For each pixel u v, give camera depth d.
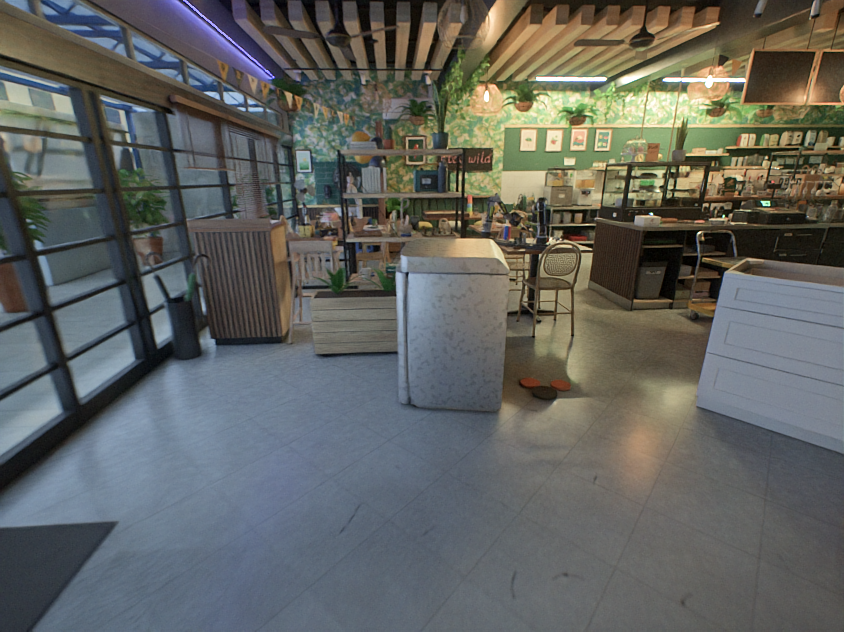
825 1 3.538
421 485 1.945
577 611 1.375
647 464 2.075
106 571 1.529
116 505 1.840
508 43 5.278
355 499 1.863
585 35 4.989
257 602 1.413
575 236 8.384
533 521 1.736
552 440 2.270
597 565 1.537
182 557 1.584
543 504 1.826
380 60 5.785
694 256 4.781
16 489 1.940
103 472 2.049
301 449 2.211
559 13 4.458
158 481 1.984
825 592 1.431
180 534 1.686
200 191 8.002
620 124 7.964
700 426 2.386
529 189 8.241
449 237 3.410
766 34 4.319
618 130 7.996
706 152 8.055
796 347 2.115
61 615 1.376
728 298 2.272
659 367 3.127
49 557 1.582
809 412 2.135
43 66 2.179
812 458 2.109
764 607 1.383
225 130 4.416
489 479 1.980
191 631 1.324
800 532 1.673
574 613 1.369
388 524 1.727
